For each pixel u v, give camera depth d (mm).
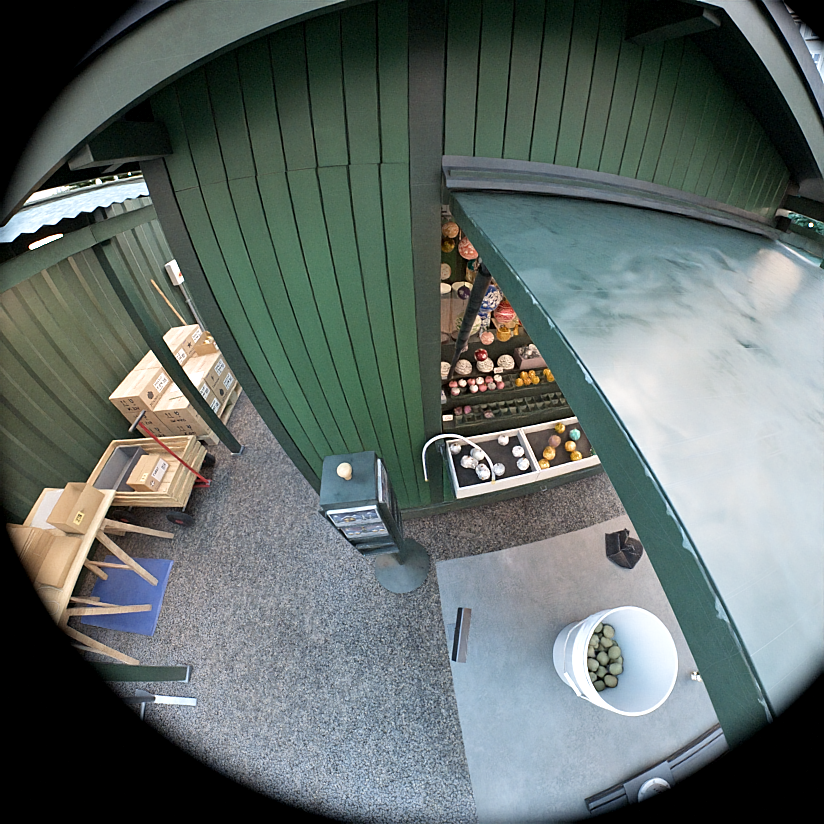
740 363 228
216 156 466
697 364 221
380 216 658
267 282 688
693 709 527
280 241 631
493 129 577
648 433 167
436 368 1024
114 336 1834
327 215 625
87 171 378
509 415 1414
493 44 451
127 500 1347
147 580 1175
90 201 939
